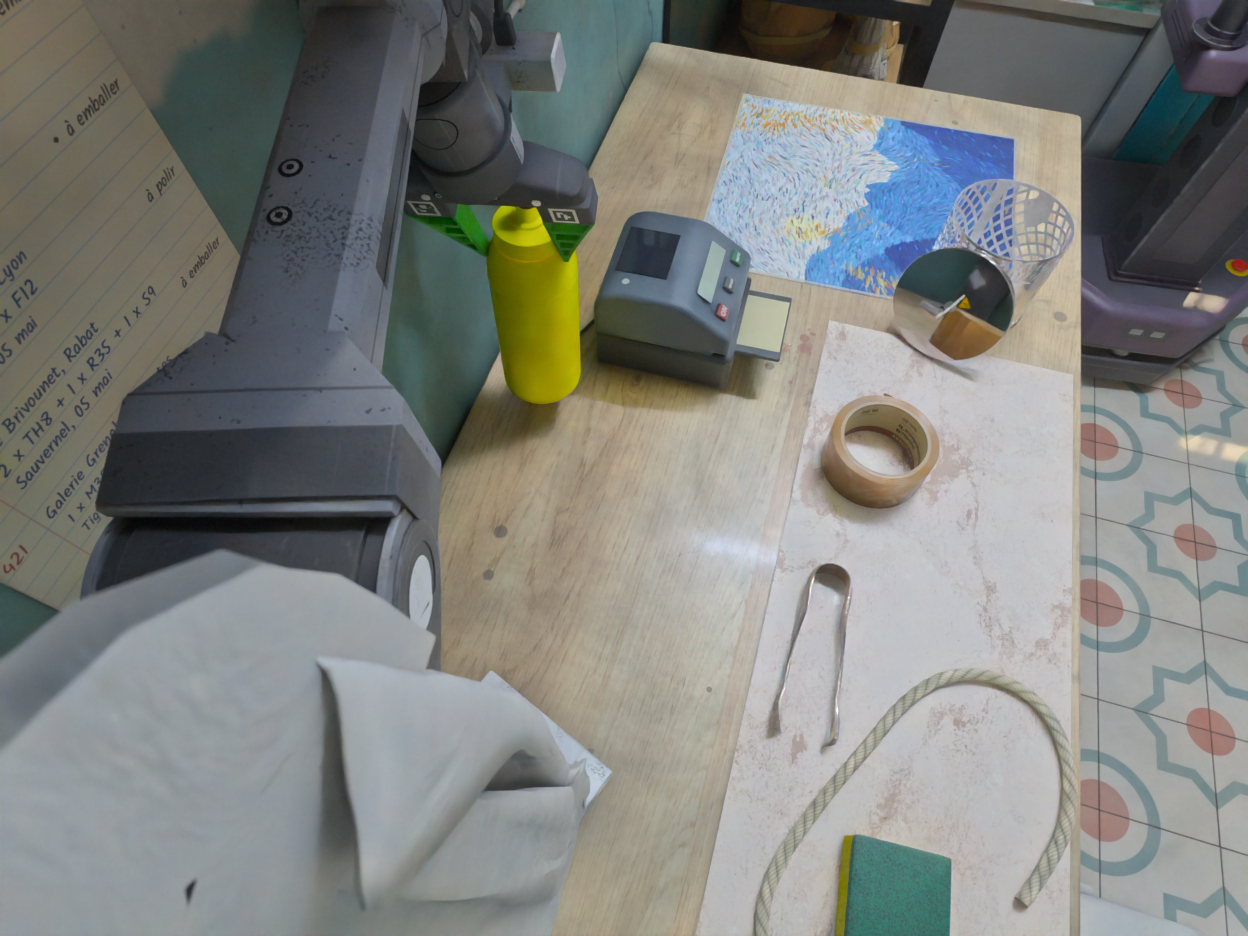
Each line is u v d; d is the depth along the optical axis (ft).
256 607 0.228
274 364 0.695
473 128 1.293
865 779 1.903
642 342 2.407
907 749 1.939
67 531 1.094
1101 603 4.929
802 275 2.779
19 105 0.879
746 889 1.783
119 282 1.072
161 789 0.203
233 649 0.220
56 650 0.183
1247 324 6.106
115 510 0.652
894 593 2.152
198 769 0.216
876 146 3.145
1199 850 4.200
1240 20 3.955
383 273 0.814
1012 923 1.746
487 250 1.911
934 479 2.338
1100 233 5.471
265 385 0.688
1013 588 2.157
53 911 0.175
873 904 1.673
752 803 1.877
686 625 2.116
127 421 0.680
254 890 0.262
